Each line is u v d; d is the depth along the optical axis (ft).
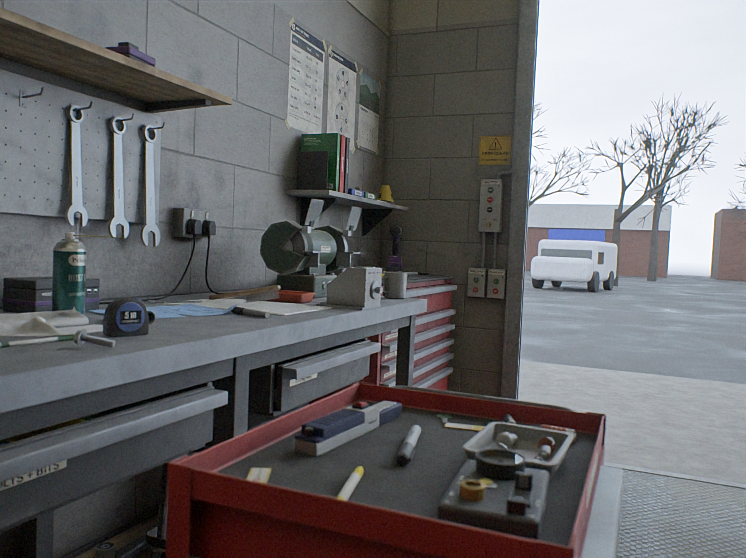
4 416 2.695
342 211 10.212
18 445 2.680
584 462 2.802
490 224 10.738
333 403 3.461
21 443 2.695
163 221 6.435
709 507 9.194
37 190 5.011
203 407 3.636
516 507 1.951
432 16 11.239
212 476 2.215
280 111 8.338
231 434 4.231
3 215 4.829
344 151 8.792
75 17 5.322
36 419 2.840
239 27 7.416
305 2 8.766
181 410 3.461
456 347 11.240
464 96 11.057
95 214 5.553
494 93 10.853
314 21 9.026
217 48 7.067
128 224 6.002
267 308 5.522
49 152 5.090
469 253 11.101
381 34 11.243
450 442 3.012
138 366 3.234
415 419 3.395
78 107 5.266
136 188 5.980
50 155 5.101
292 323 4.659
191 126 6.743
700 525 8.552
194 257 6.912
